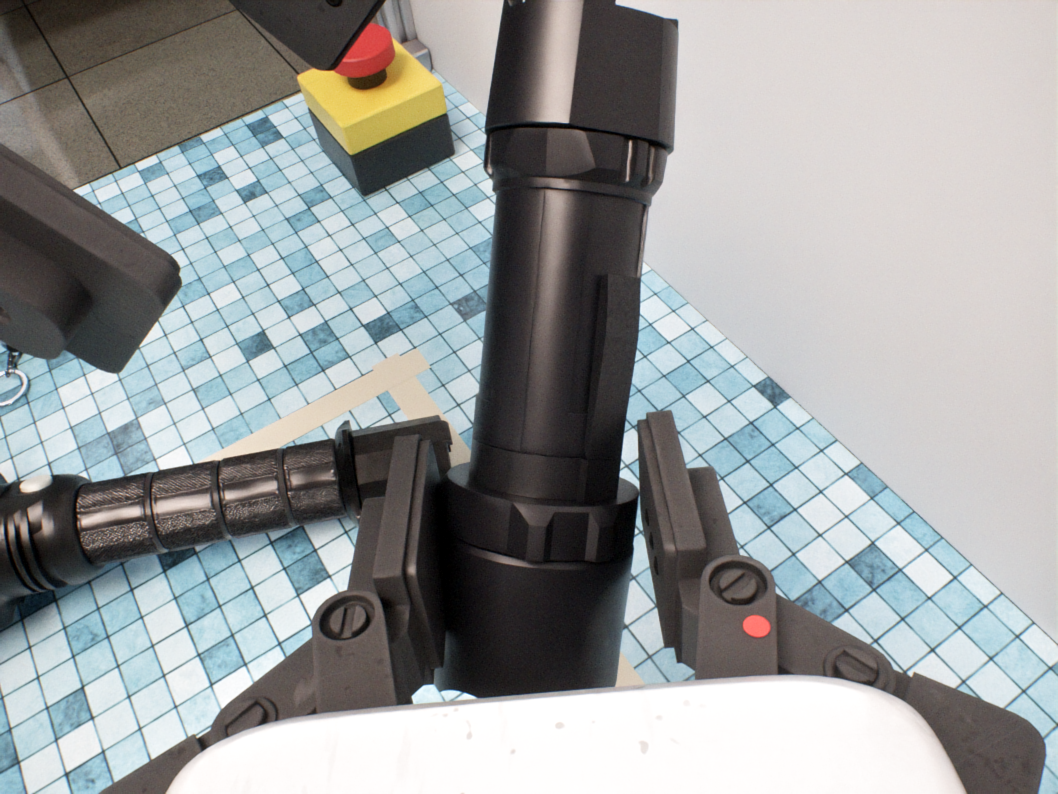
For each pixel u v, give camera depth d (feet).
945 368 1.027
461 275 1.586
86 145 5.955
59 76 6.537
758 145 1.122
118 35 6.839
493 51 1.674
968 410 1.028
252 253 1.668
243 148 1.876
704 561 0.473
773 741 0.331
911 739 0.329
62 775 1.096
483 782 0.328
